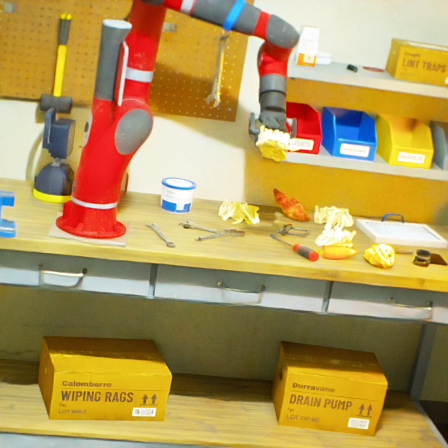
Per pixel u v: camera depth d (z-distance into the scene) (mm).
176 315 4145
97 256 3363
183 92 3815
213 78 3810
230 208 3789
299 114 3899
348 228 3913
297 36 3271
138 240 3453
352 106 3933
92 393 3689
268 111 3339
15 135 3820
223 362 4241
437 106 3972
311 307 3578
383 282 3515
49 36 3687
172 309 4134
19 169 3866
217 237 3580
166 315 4140
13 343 4104
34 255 3396
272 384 4123
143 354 3850
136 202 3823
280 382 3942
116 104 3305
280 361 4004
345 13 3807
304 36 3629
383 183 4055
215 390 4082
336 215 3950
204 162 3941
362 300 3591
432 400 4420
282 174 3994
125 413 3749
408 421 4079
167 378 3739
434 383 4393
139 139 3324
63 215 3432
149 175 3934
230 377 4205
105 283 3458
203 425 3815
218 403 3988
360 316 3627
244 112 3892
